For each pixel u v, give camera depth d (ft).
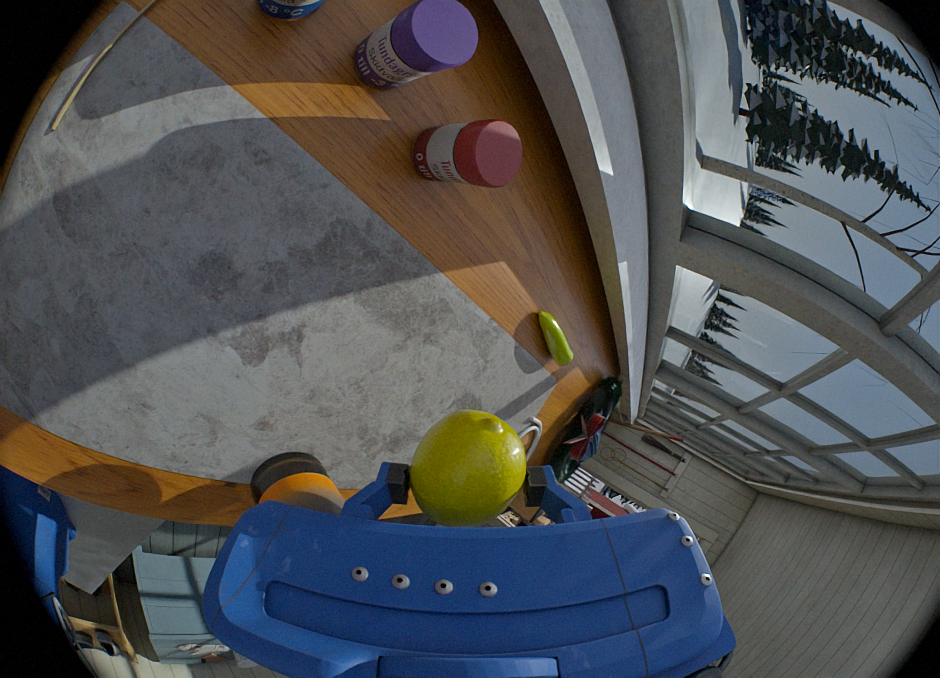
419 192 0.537
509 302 0.936
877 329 0.561
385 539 0.307
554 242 0.981
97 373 0.170
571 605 0.241
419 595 0.243
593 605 0.240
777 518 3.913
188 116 0.173
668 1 0.301
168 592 1.219
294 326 0.460
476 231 0.700
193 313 0.304
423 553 0.297
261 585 0.196
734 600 3.290
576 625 0.218
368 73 0.315
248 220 0.325
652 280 1.600
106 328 0.178
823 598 1.217
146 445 0.263
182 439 0.329
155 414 0.277
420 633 0.204
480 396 1.045
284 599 0.197
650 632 0.189
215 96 0.187
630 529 0.335
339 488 0.699
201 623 1.261
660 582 0.249
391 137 0.435
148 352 0.252
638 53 0.499
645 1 0.329
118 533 0.375
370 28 0.282
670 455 7.166
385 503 0.438
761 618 2.147
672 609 0.210
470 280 0.762
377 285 0.562
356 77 0.327
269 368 0.447
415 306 0.660
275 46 0.204
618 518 0.358
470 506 0.405
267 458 0.496
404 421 0.797
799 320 0.925
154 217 0.202
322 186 0.392
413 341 0.701
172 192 0.210
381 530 0.320
